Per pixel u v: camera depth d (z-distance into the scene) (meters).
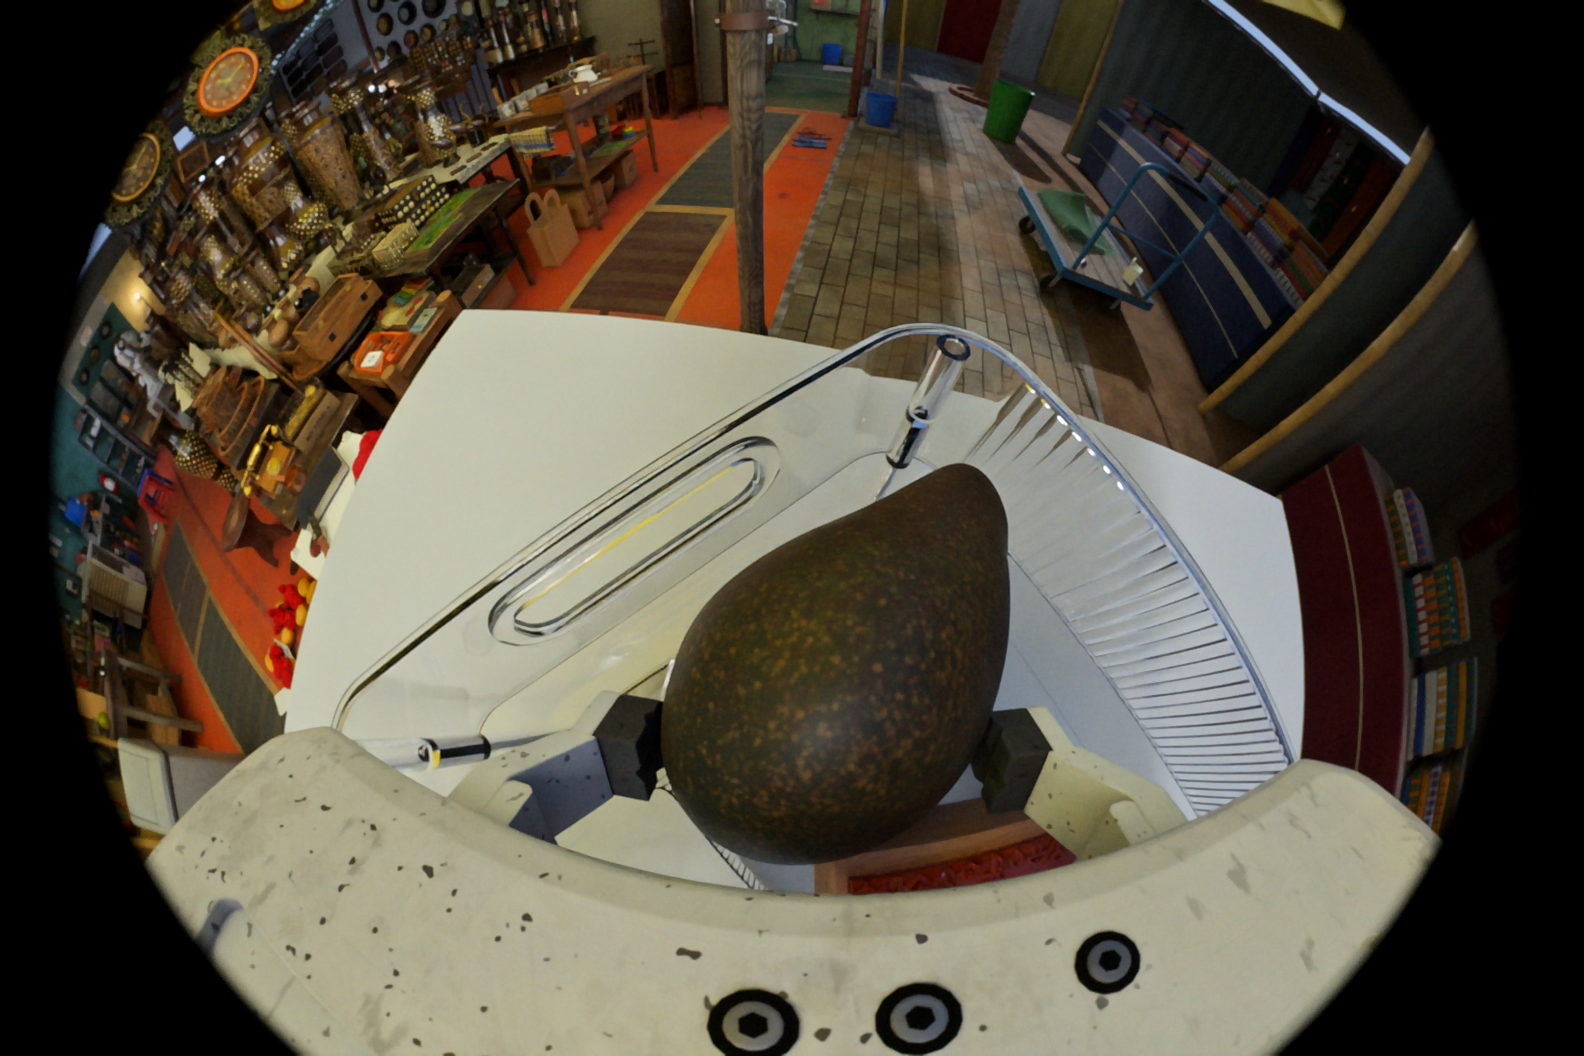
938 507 0.090
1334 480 0.767
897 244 1.901
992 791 0.068
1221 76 1.278
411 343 1.019
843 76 3.722
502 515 0.340
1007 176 2.509
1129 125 2.033
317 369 0.888
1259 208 1.065
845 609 0.065
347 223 1.029
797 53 4.152
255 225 0.744
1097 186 2.696
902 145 2.579
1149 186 1.956
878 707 0.055
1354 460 0.657
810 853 0.054
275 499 0.768
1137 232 2.212
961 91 3.880
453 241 1.094
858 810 0.053
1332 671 0.613
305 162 0.642
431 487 0.348
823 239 1.884
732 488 0.359
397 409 0.389
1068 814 0.056
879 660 0.059
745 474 0.364
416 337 1.030
